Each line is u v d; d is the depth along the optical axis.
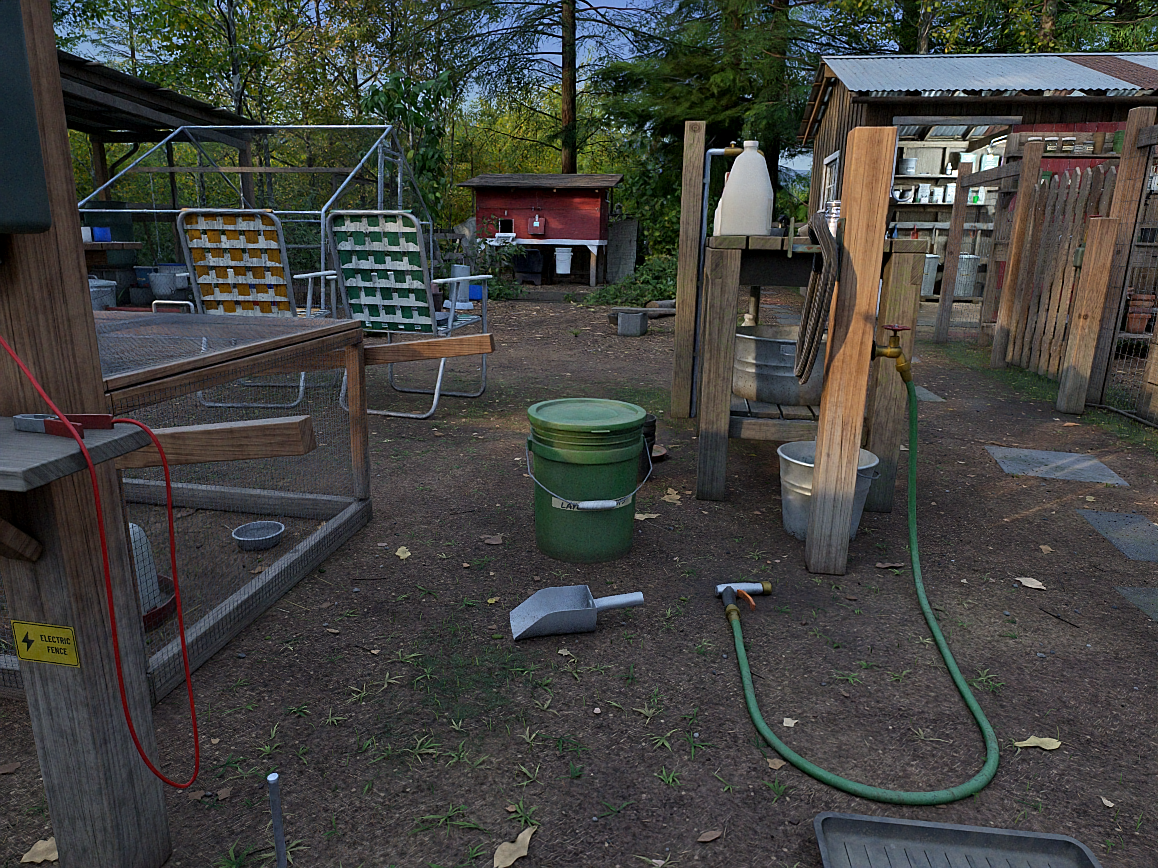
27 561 0.776
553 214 12.396
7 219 0.621
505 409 3.500
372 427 3.145
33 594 0.786
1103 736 1.227
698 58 14.269
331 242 3.204
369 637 1.499
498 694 1.319
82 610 0.794
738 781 1.115
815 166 10.794
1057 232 4.265
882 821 1.002
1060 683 1.377
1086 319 3.506
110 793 0.848
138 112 6.317
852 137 1.591
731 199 2.125
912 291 2.077
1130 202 3.535
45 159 0.717
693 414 3.423
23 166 0.633
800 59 14.654
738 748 1.188
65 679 0.808
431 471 2.569
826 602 1.678
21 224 0.636
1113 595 1.731
